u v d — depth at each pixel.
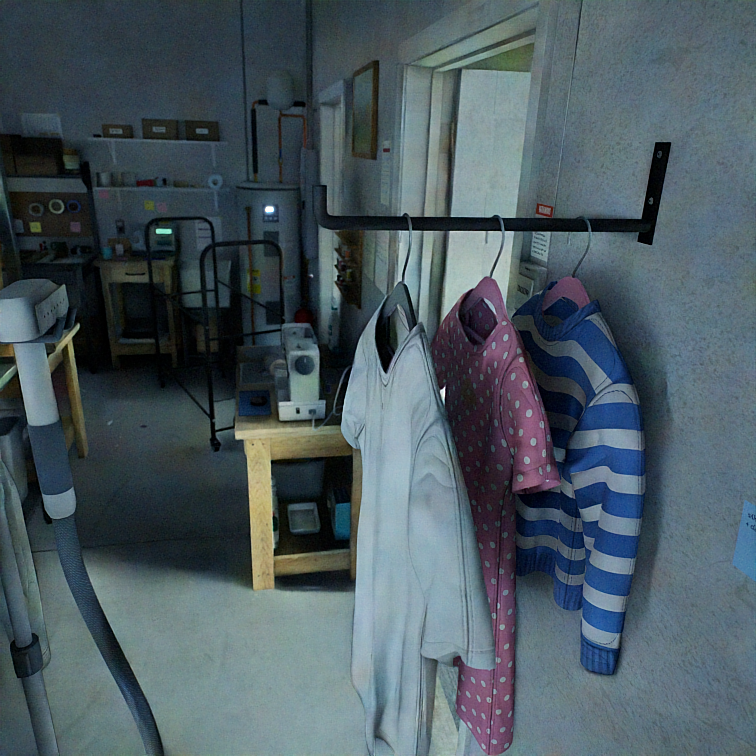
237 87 4.942
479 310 0.824
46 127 4.771
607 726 0.904
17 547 0.968
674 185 0.716
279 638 2.364
